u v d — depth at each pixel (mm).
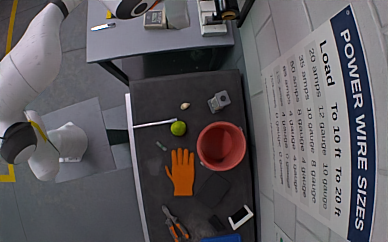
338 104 400
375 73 288
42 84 396
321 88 457
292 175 654
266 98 829
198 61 1871
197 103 1095
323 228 474
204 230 1073
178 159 1074
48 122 1076
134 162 1128
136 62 1861
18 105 378
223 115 1096
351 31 321
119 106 2052
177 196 1065
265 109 854
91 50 1175
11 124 401
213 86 1100
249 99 1080
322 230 479
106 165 1075
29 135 435
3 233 1975
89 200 2025
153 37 1184
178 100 1094
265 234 970
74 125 1074
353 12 302
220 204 1080
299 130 590
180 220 1073
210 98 1097
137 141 1087
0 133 392
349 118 368
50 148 739
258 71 895
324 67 432
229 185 1070
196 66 1869
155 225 1069
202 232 1072
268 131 846
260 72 856
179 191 1067
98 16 1183
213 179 1071
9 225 1984
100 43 1178
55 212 2010
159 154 1083
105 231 2016
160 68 1863
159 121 1089
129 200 2034
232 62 1335
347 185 380
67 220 2010
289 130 656
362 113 328
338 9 347
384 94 274
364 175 328
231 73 1104
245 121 1101
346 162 384
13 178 2010
